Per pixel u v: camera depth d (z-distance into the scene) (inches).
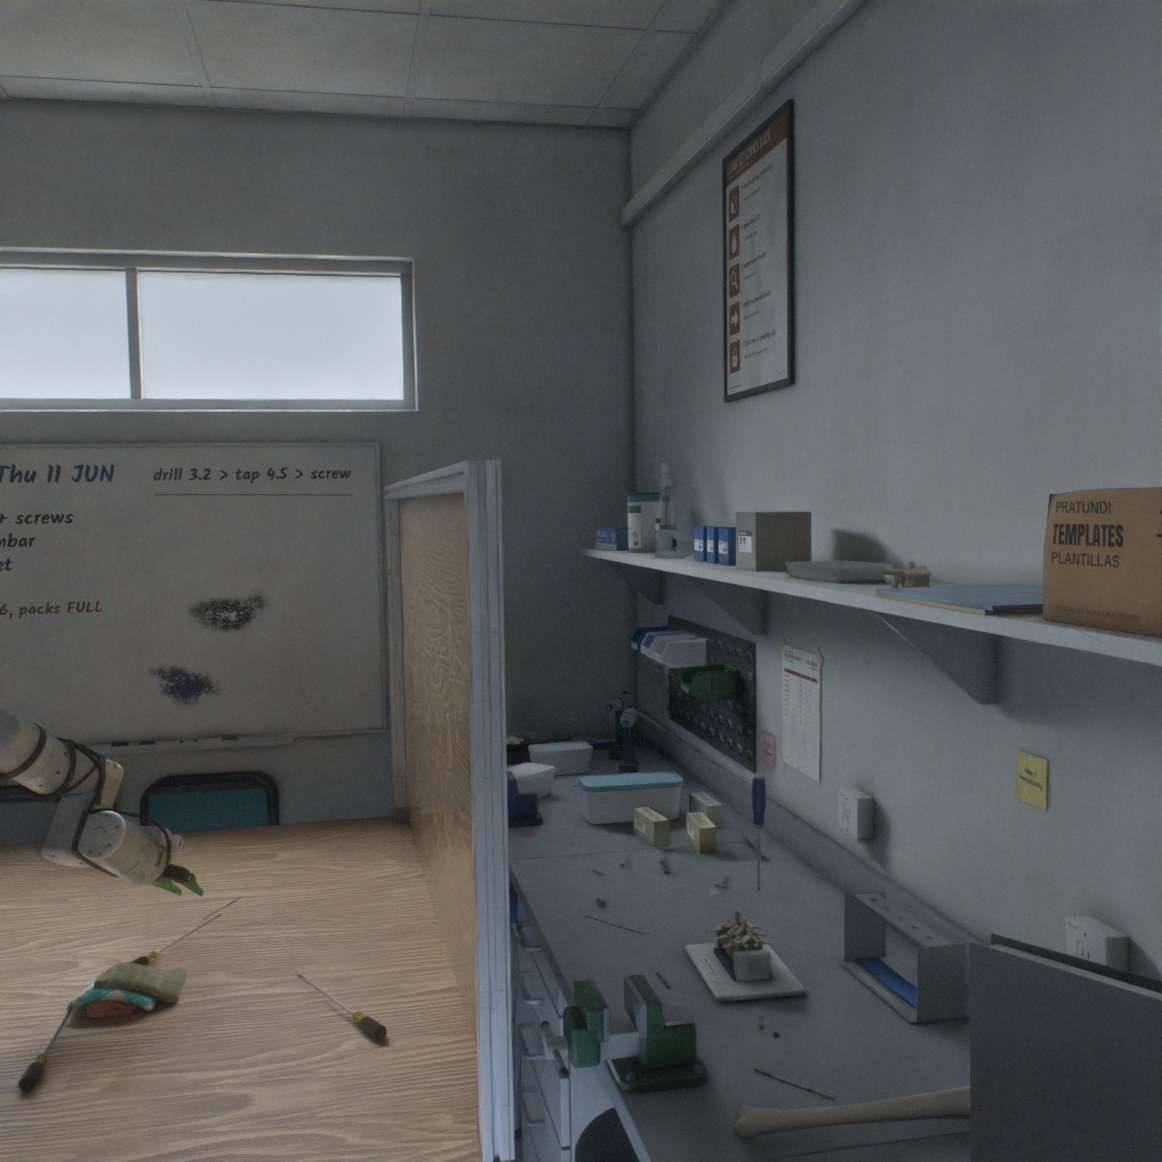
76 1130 68.37
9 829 140.10
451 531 82.78
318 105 142.03
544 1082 90.72
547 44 124.38
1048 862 66.32
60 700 143.20
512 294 151.71
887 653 85.19
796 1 98.04
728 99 110.89
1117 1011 45.97
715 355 121.70
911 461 80.76
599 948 81.33
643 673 155.00
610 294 154.33
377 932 99.46
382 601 150.16
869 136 85.55
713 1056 65.20
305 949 95.88
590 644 156.96
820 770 97.91
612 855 102.80
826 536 95.27
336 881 113.24
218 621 146.34
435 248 149.32
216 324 148.30
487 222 150.44
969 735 74.32
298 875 115.28
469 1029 80.73
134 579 144.01
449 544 84.27
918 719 80.88
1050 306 64.56
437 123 148.33
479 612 62.11
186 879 95.39
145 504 143.69
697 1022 69.50
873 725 87.81
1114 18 58.61
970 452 73.19
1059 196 63.47
